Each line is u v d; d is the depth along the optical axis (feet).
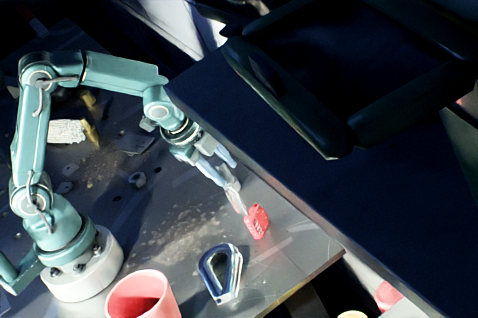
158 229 5.754
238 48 1.684
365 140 1.392
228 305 5.023
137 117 6.835
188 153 5.275
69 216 5.386
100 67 4.994
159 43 8.627
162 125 5.162
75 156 6.775
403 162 2.459
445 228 2.226
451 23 1.517
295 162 2.640
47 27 9.312
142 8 8.321
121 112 6.979
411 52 1.508
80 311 5.472
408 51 1.514
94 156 6.670
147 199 6.032
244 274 5.152
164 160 6.284
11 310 5.739
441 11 1.590
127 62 5.098
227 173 5.653
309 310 5.332
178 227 5.690
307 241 5.147
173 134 5.374
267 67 1.509
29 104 4.933
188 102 3.104
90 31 10.123
